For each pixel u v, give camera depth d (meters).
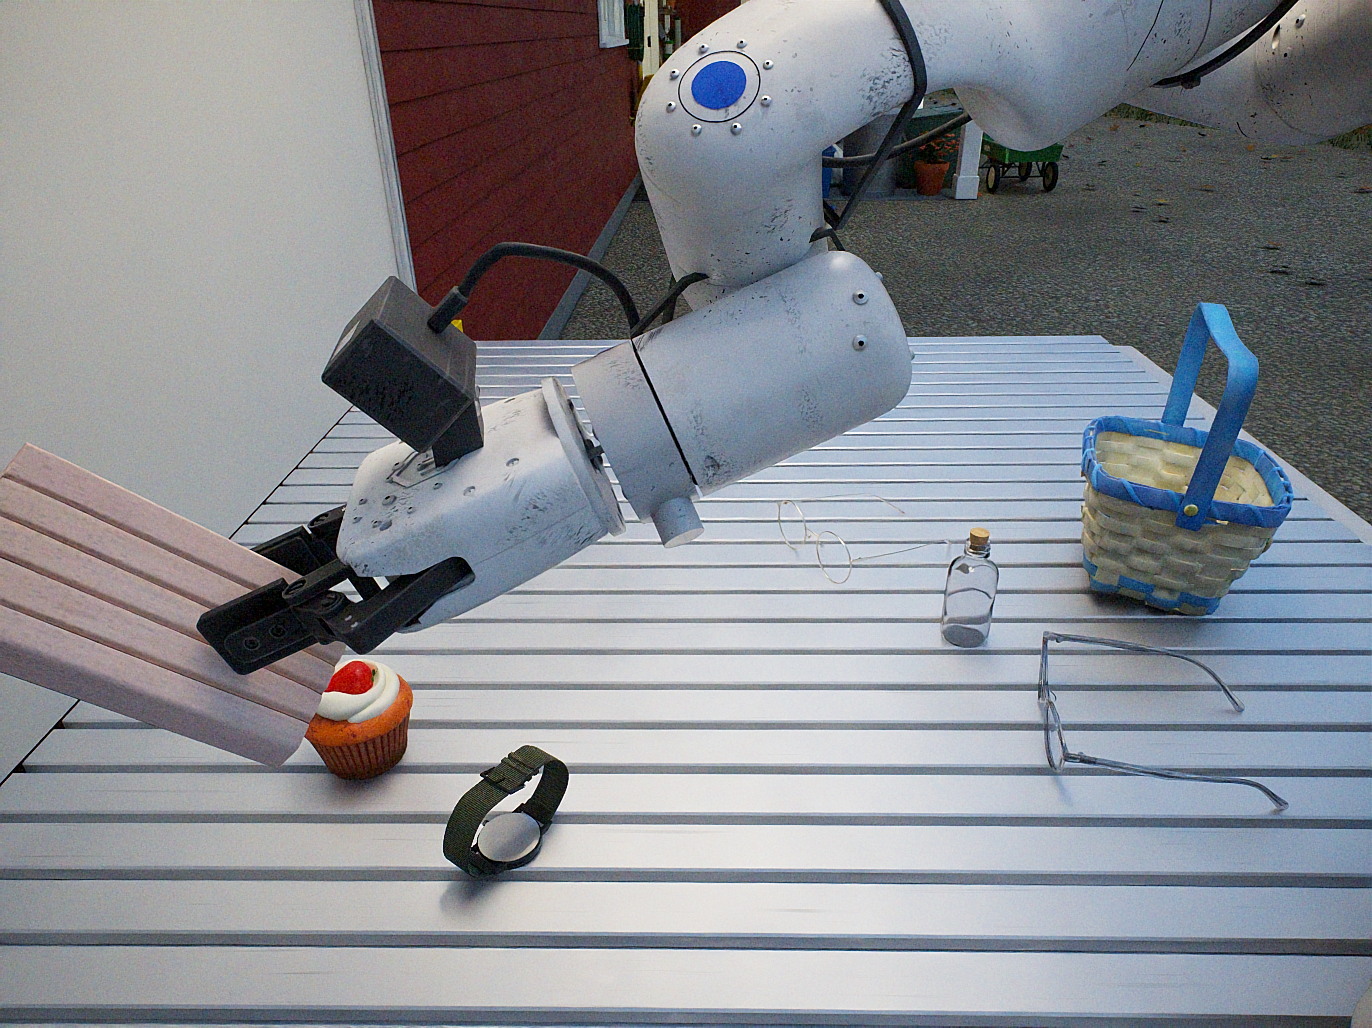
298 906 0.536
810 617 0.791
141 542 0.369
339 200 1.210
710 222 0.358
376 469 0.399
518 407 0.397
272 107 1.025
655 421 0.357
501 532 0.350
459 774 0.629
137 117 0.782
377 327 0.321
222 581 0.389
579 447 0.367
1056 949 0.515
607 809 0.599
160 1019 0.489
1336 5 0.442
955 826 0.582
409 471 0.384
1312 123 0.492
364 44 1.287
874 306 0.356
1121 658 0.732
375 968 0.500
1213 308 0.790
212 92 0.901
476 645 0.760
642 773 0.639
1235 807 0.593
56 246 0.684
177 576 0.377
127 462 0.766
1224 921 0.519
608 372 0.366
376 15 1.888
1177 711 0.676
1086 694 0.694
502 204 2.951
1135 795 0.603
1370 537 0.902
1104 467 0.892
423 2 2.190
